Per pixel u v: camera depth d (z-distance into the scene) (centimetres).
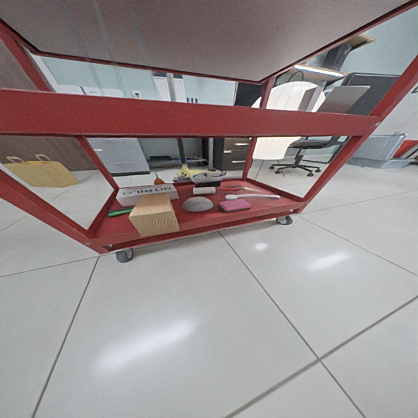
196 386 21.2
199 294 33.8
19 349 25.0
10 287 35.6
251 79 45.9
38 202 21.0
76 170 167.7
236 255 45.2
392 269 40.1
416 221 63.5
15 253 46.3
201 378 21.9
